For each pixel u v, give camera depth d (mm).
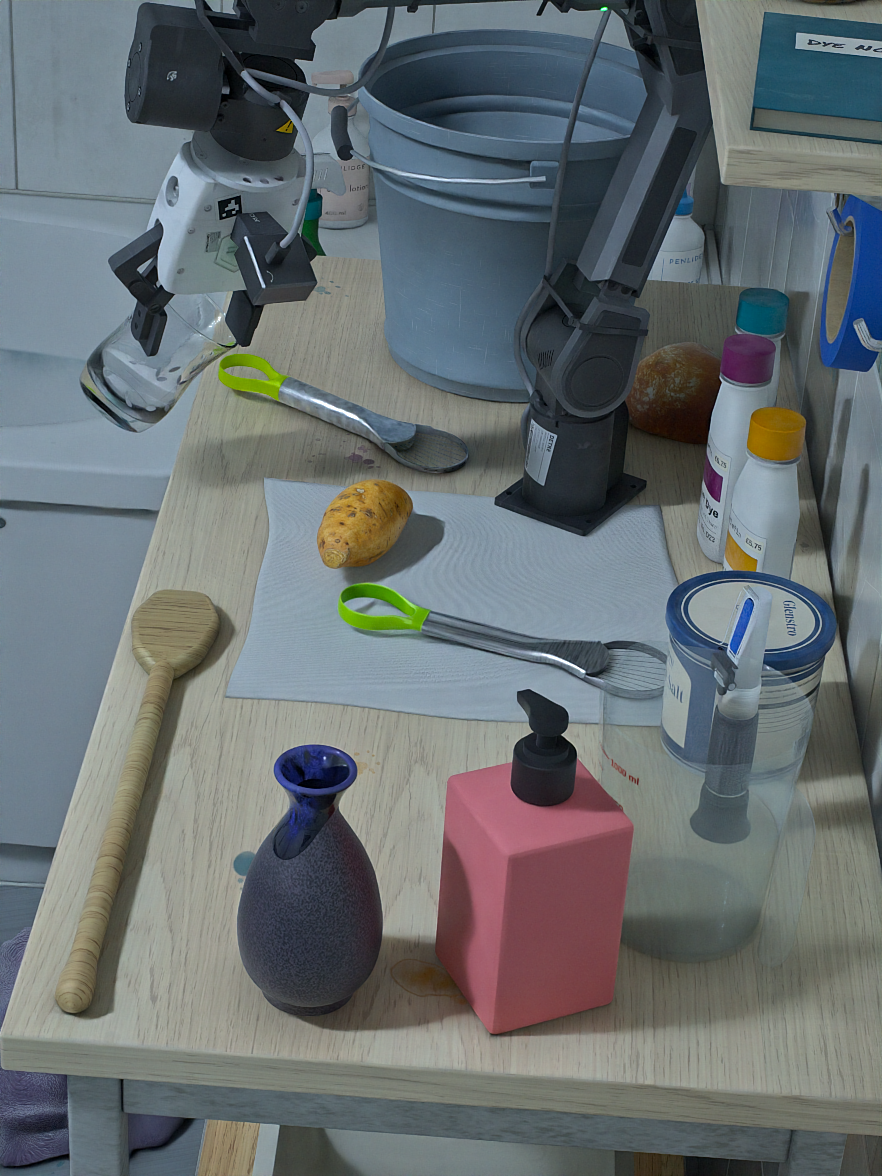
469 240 1887
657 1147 1357
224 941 1367
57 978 1331
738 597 1413
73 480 2381
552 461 1782
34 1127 2341
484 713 1579
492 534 1785
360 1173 2011
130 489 2384
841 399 1804
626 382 1743
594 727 1575
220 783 1497
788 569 1640
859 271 1476
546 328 1761
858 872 1458
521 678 1619
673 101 1650
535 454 1790
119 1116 1359
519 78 2058
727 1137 1351
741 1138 1351
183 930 1373
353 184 2843
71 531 2427
